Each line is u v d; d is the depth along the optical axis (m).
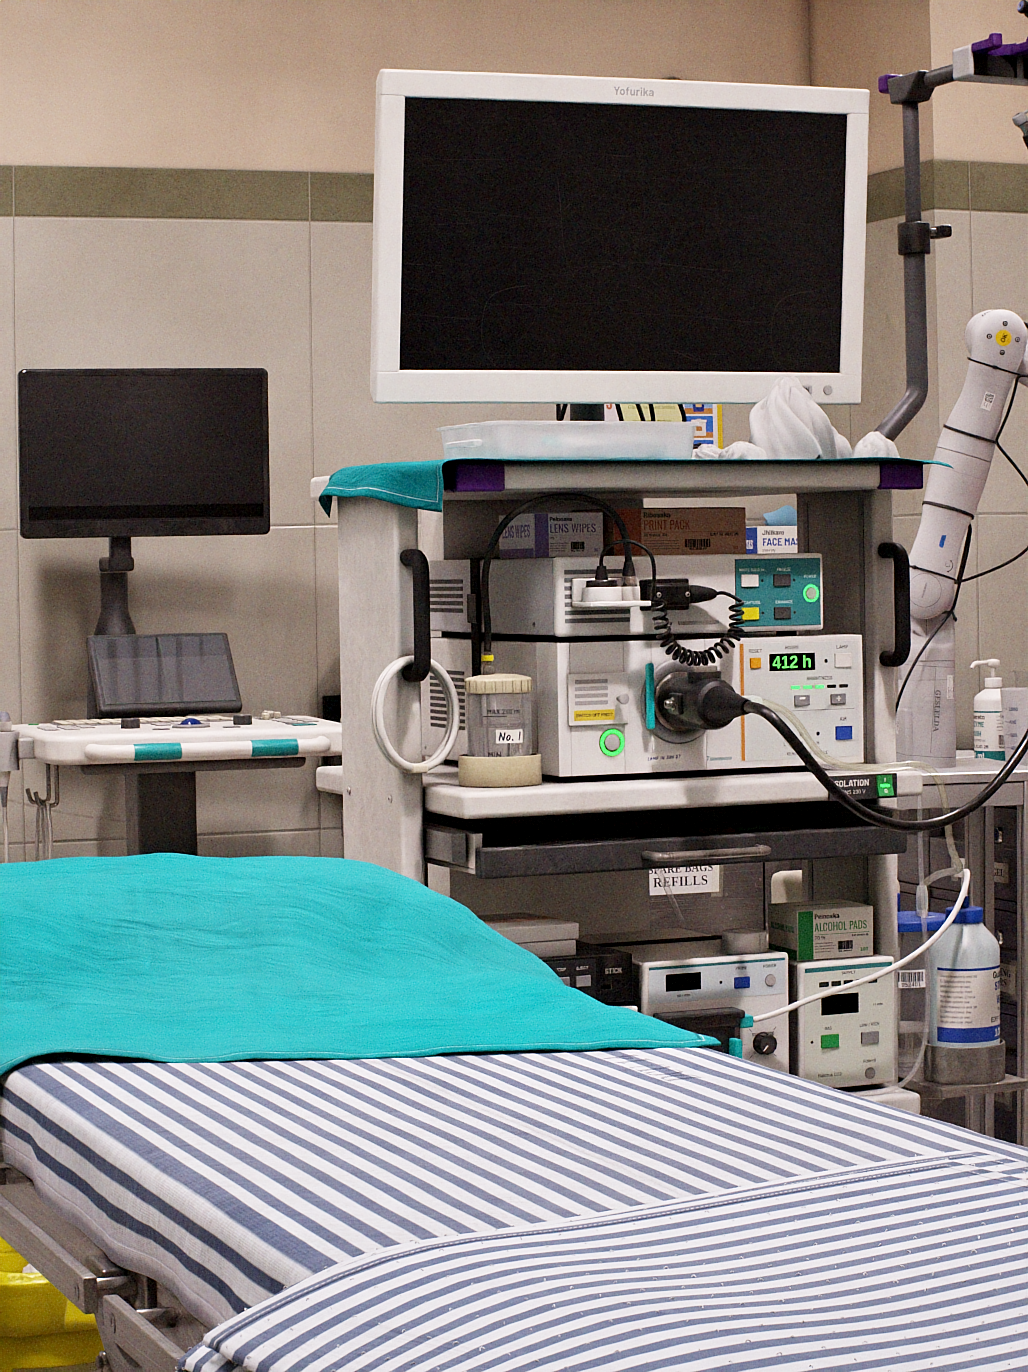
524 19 6.156
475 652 3.667
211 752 5.068
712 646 3.472
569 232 3.658
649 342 3.713
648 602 3.416
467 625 3.697
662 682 3.480
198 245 5.906
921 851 5.359
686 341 3.729
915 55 5.982
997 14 5.979
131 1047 2.377
